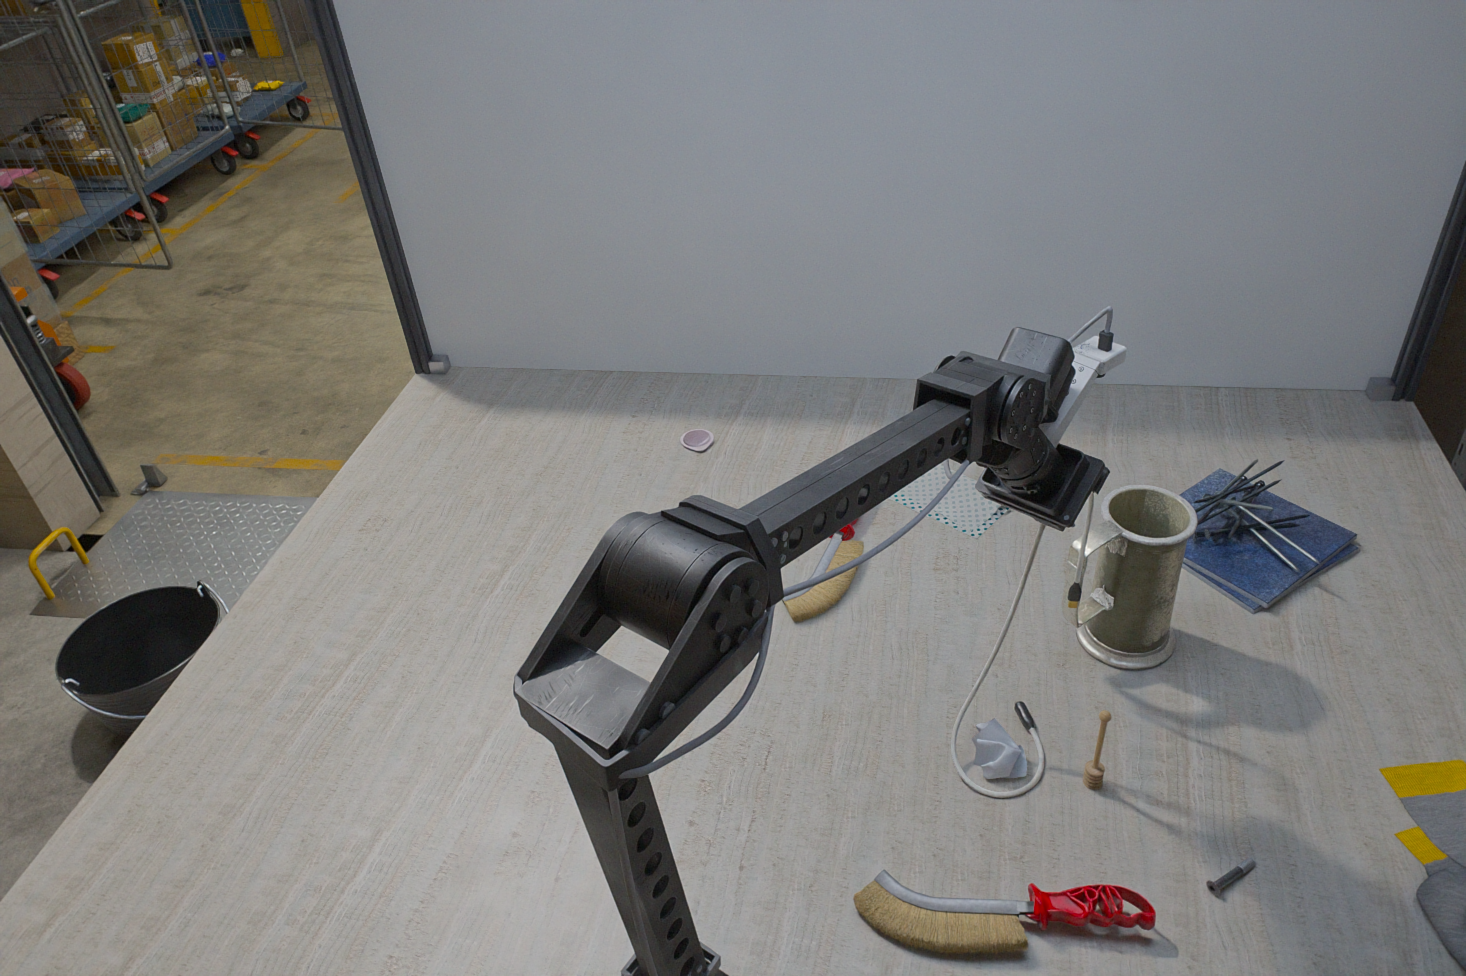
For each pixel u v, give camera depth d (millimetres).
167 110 5066
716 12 1526
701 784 1192
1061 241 1637
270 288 4274
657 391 1861
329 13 1607
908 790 1165
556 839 1150
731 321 1823
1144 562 1189
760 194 1677
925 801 1152
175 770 1269
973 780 1169
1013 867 1082
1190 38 1438
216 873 1151
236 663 1405
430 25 1611
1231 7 1408
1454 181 1488
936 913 1033
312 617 1464
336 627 1445
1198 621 1330
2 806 2297
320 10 1597
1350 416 1645
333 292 4200
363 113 1710
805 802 1163
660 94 1611
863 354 1816
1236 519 1430
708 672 581
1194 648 1296
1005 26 1469
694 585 566
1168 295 1658
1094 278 1663
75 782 2333
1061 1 1439
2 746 2434
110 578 2874
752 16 1520
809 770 1196
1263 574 1363
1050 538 1475
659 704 554
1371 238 1553
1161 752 1179
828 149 1615
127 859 1175
